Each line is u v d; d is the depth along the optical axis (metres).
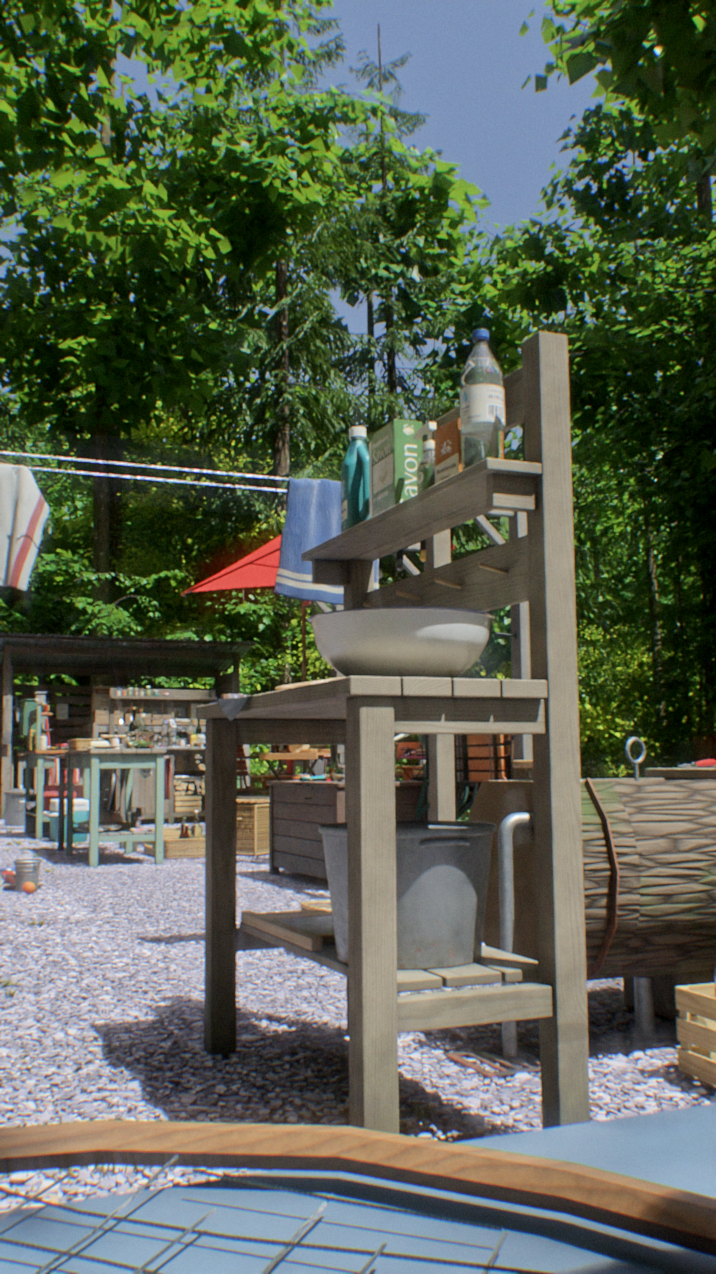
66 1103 2.180
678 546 21.153
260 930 2.434
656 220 19.643
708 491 18.273
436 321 25.843
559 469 1.989
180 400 19.759
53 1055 2.543
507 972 1.922
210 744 2.605
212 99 18.995
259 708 2.213
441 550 4.156
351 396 22.699
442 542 4.161
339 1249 0.261
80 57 17.615
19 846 9.402
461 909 1.973
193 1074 2.427
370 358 26.966
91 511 31.924
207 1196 0.307
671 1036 2.708
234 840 2.591
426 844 1.934
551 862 1.911
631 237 20.573
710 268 17.569
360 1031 1.756
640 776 26.788
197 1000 3.123
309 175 19.085
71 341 18.424
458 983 1.885
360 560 2.782
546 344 2.005
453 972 1.916
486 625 1.981
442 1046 2.608
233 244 19.423
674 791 2.537
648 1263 0.264
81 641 14.695
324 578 2.760
